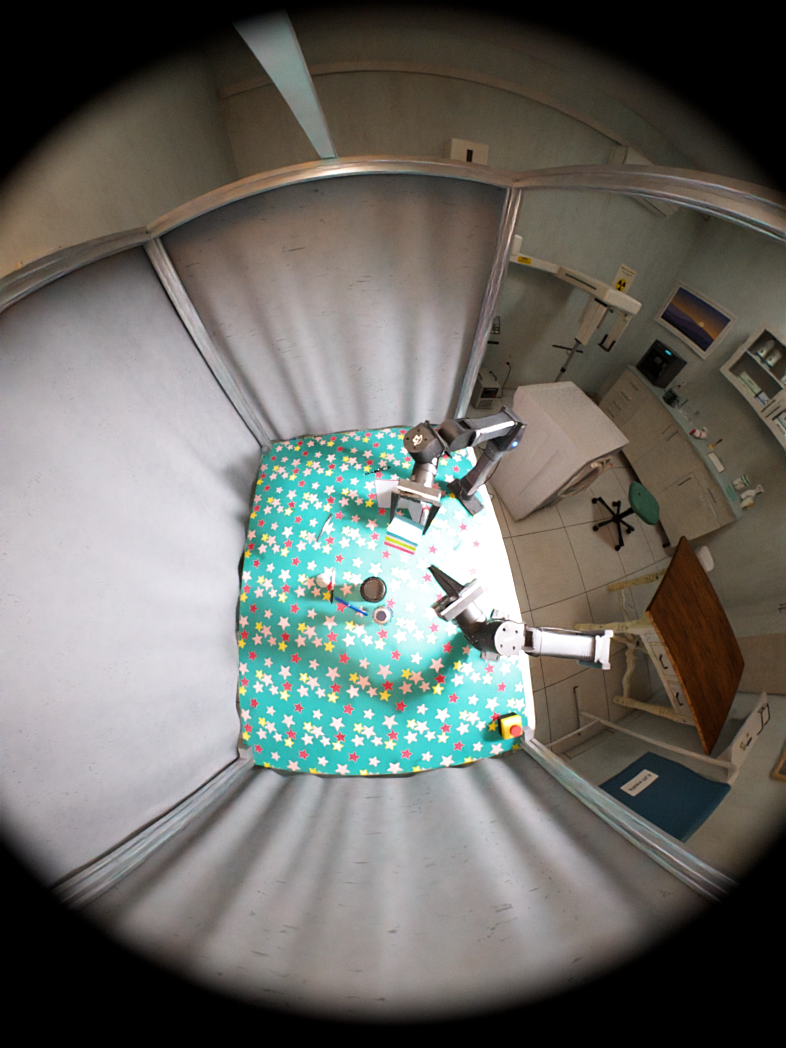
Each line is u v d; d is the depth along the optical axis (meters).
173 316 0.419
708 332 0.745
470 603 0.402
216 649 0.582
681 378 1.229
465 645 0.701
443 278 0.524
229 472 0.826
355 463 1.045
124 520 0.354
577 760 0.793
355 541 0.879
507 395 2.472
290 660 0.683
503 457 1.619
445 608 0.404
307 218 0.334
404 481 0.493
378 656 0.695
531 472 1.379
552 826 0.189
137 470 0.385
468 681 0.644
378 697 0.632
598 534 1.651
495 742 0.535
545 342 1.916
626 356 1.839
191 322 0.467
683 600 0.654
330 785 0.454
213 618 0.619
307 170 0.205
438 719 0.591
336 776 0.711
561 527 1.697
